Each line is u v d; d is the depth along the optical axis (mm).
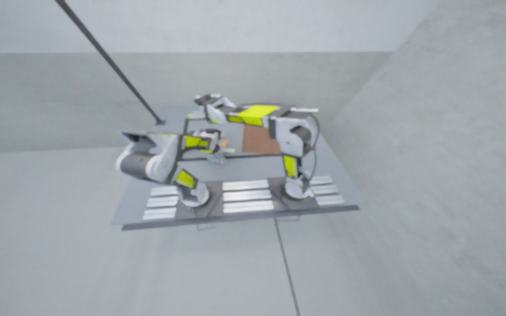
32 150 1736
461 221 780
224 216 584
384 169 1157
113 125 1452
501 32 614
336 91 1291
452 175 796
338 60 1028
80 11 694
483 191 700
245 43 879
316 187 633
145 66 954
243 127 942
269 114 318
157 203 573
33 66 897
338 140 1629
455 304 836
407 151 991
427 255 941
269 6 735
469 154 731
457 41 731
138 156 230
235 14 752
